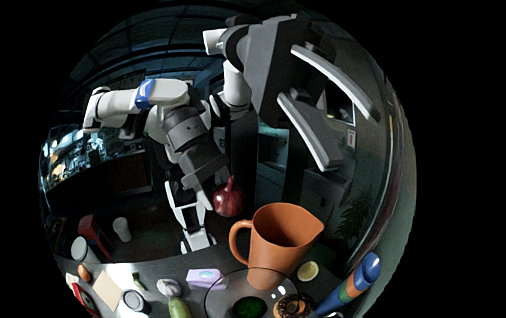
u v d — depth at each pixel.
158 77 4.151
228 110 0.380
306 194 1.573
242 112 0.450
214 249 0.396
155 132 0.470
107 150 3.177
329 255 0.704
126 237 1.320
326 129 0.070
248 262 0.273
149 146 2.031
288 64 0.059
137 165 2.050
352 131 0.767
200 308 0.207
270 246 0.182
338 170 1.090
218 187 0.311
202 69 2.856
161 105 0.239
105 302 0.088
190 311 0.194
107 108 0.182
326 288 0.196
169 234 1.605
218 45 0.101
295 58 0.052
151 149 2.074
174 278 0.284
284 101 0.080
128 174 1.993
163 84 0.216
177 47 1.859
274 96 0.088
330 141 0.066
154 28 0.741
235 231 0.263
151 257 1.218
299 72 0.068
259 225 0.277
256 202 1.892
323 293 0.184
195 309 0.202
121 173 1.912
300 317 0.126
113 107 0.192
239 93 0.294
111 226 1.510
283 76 0.069
